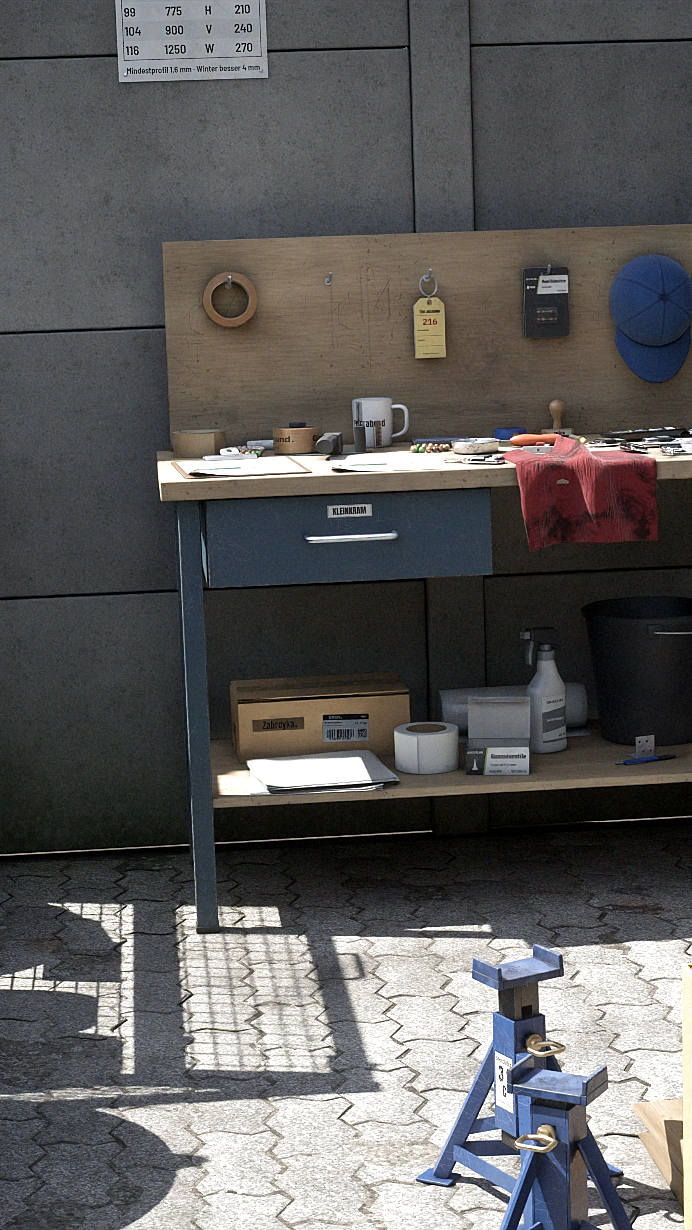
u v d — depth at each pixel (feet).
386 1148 11.034
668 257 15.840
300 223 15.842
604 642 15.361
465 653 16.358
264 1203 10.449
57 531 16.025
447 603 16.290
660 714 15.323
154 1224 10.273
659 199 16.035
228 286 15.592
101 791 16.341
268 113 15.707
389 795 14.484
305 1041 12.514
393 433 15.862
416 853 16.157
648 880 15.306
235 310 15.635
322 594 16.260
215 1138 11.223
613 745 15.458
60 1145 11.200
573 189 15.971
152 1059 12.317
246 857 16.202
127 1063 12.271
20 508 15.978
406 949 14.037
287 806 16.478
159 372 15.916
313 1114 11.481
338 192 15.832
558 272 15.711
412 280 15.710
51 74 15.539
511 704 14.986
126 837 16.409
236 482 13.942
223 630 16.238
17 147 15.594
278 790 14.504
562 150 15.922
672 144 15.983
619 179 15.989
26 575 16.054
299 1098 11.714
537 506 14.060
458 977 13.495
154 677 16.247
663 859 15.789
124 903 15.196
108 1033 12.738
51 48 15.512
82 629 16.148
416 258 15.689
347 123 15.764
